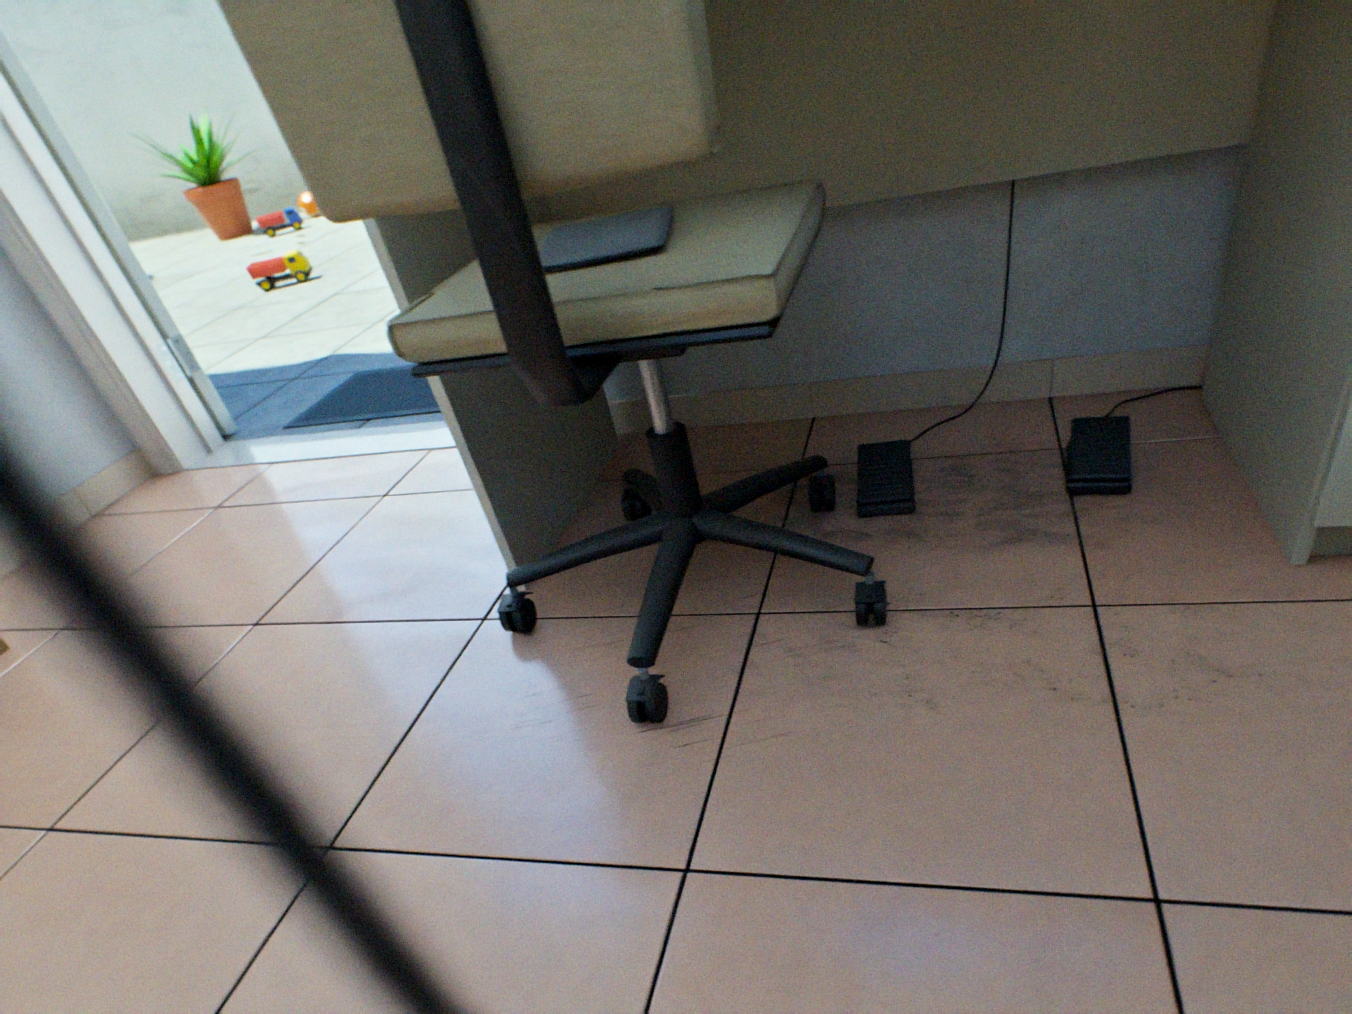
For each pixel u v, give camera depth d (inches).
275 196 227.81
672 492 43.68
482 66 24.29
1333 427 36.05
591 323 31.64
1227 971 26.24
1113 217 51.65
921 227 54.12
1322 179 36.79
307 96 26.33
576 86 24.75
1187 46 43.48
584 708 41.94
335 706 45.91
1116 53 44.23
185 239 226.20
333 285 138.83
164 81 213.92
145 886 37.77
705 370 63.44
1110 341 56.38
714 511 44.84
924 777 34.56
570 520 57.79
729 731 38.78
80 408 74.75
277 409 90.59
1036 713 36.17
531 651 46.63
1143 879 29.23
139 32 207.49
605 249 34.59
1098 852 30.38
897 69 46.55
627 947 30.80
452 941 32.43
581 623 47.88
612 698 42.15
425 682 46.13
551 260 34.61
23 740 48.93
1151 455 50.83
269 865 2.40
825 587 46.29
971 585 44.03
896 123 48.22
